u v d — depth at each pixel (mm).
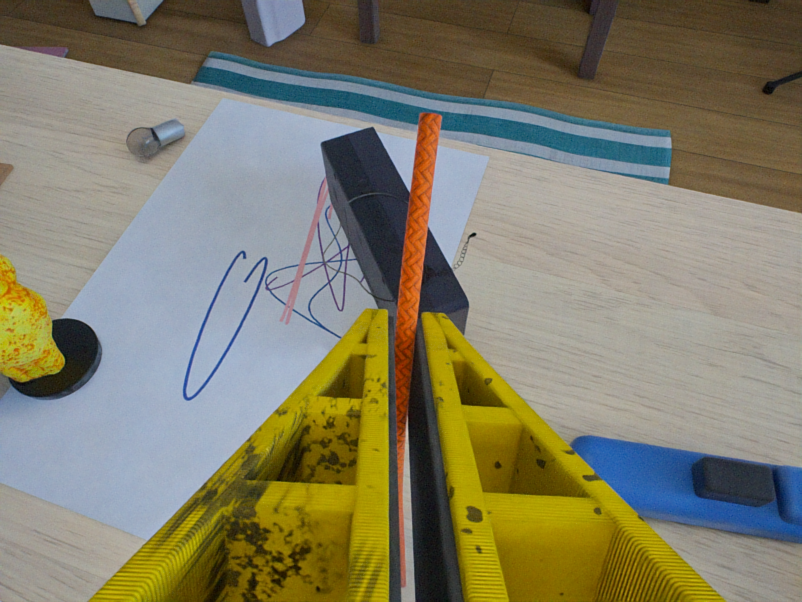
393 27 1454
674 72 1341
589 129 1234
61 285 393
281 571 52
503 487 69
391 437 62
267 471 57
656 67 1351
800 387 344
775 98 1287
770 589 288
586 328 368
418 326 92
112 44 1441
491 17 1468
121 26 1480
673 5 1479
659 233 406
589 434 331
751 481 273
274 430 59
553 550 51
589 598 54
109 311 381
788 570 292
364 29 1390
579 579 53
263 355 361
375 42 1414
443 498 53
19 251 410
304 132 467
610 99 1296
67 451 332
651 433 331
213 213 423
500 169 442
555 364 355
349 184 353
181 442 333
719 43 1394
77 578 297
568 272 391
